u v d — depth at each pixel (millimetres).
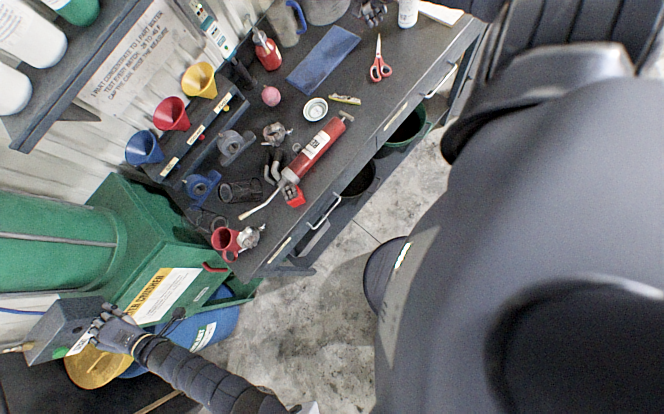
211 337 1528
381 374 235
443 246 159
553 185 110
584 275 101
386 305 259
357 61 911
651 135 104
